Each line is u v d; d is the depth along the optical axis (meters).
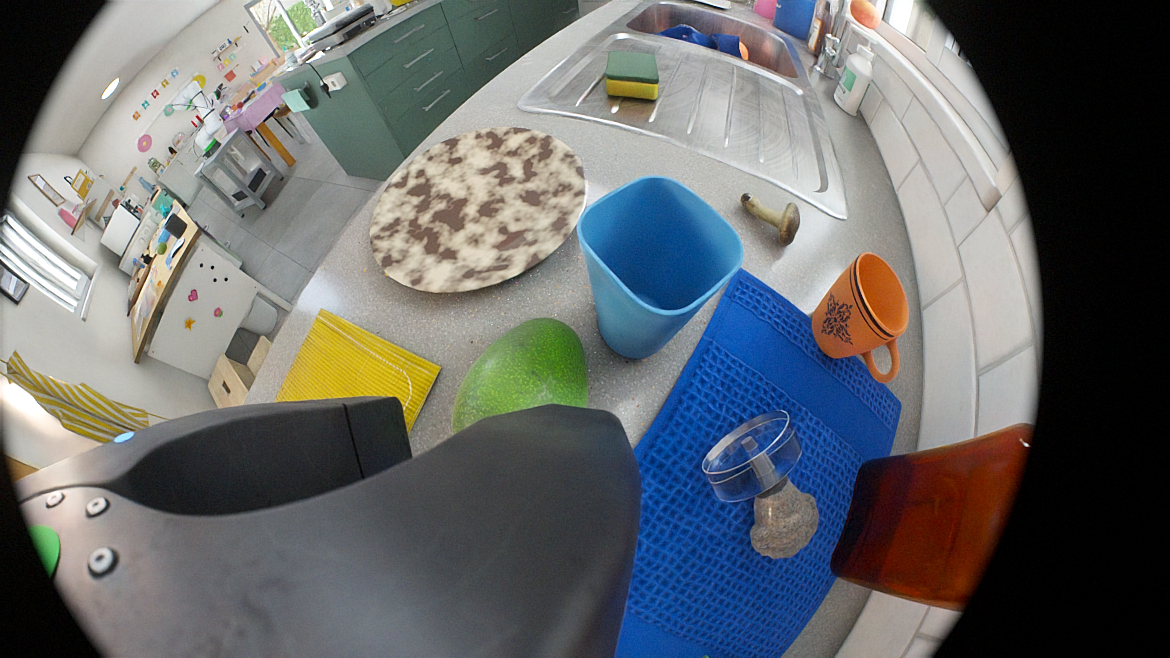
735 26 0.454
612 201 0.140
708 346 0.196
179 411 0.779
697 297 0.160
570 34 0.427
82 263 0.613
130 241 1.048
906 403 0.134
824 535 0.125
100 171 1.368
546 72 0.368
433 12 1.018
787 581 0.121
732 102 0.294
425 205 0.289
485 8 1.228
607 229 0.155
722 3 0.471
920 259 0.153
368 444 0.074
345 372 0.239
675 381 0.196
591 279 0.153
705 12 0.468
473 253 0.255
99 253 0.807
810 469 0.148
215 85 2.578
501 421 0.053
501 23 1.394
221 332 1.102
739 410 0.176
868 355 0.132
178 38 1.379
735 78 0.322
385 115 1.191
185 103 1.075
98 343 0.503
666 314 0.112
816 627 0.094
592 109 0.321
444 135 0.341
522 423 0.053
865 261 0.129
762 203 0.230
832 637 0.081
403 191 0.295
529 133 0.286
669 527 0.161
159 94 1.721
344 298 0.274
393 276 0.248
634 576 0.153
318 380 0.243
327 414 0.063
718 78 0.324
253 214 2.108
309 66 0.925
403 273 0.248
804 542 0.104
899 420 0.132
